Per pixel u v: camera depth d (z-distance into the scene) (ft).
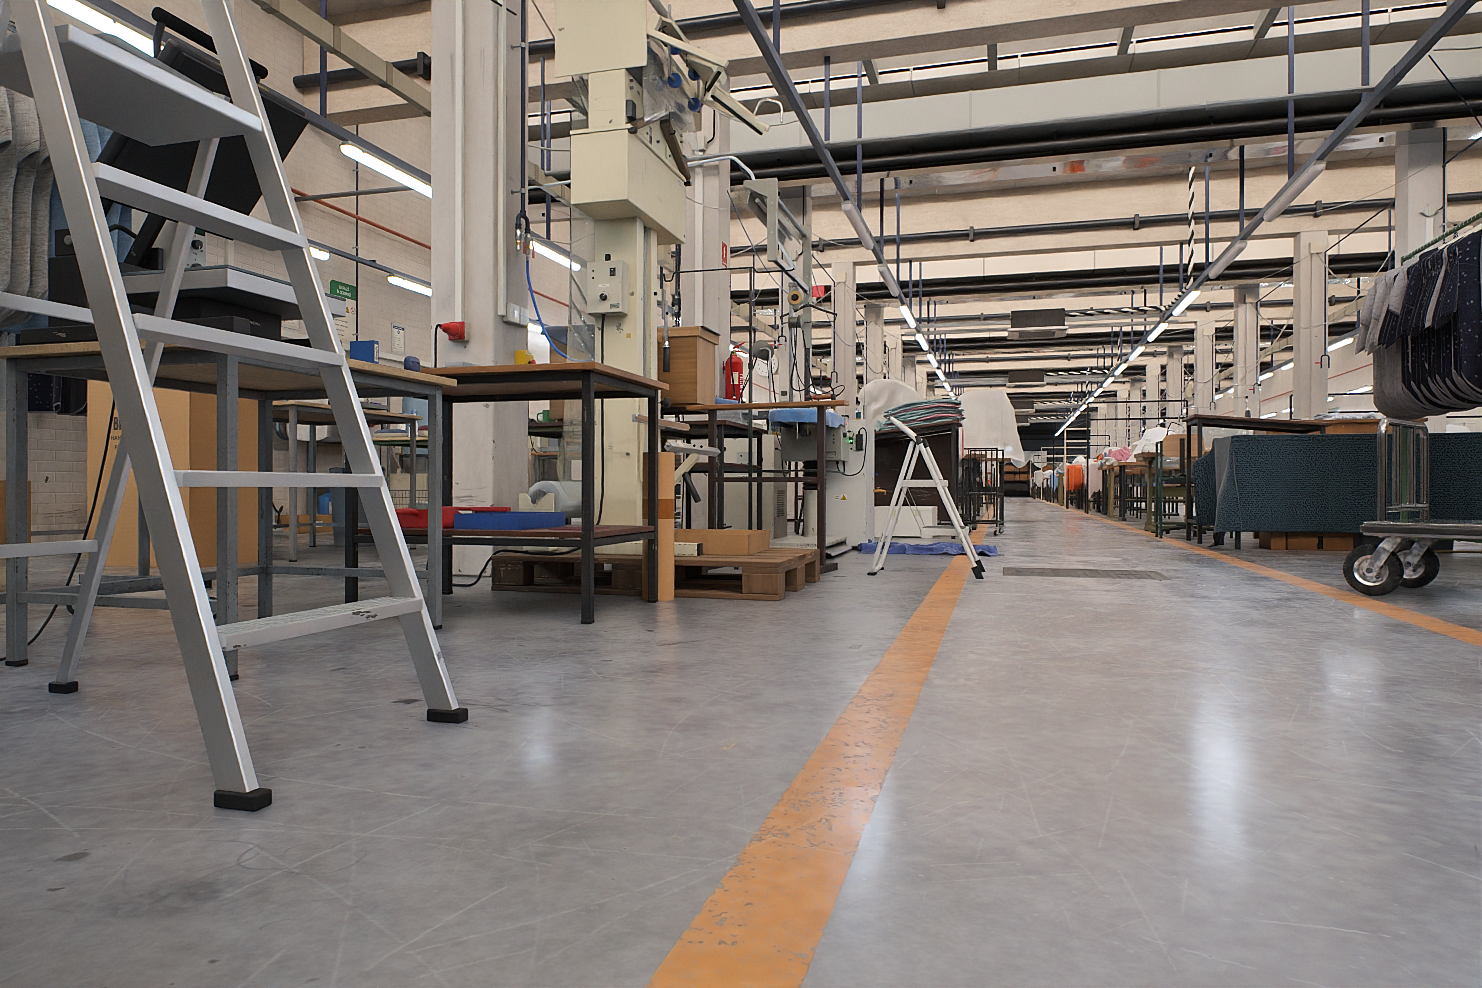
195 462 15.828
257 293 6.885
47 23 4.427
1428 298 16.093
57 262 7.412
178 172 7.296
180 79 5.111
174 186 7.351
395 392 9.139
